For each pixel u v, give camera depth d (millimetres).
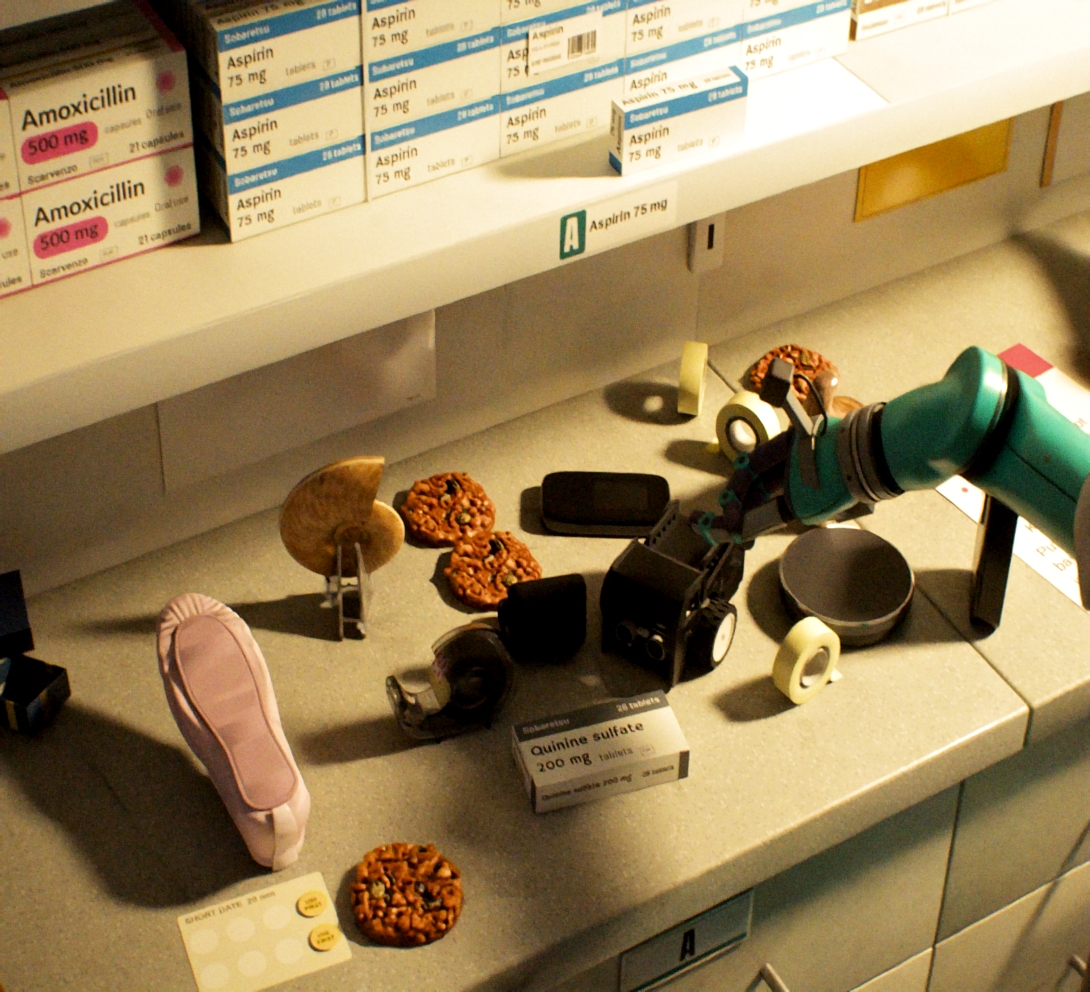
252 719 1437
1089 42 1606
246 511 1710
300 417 1690
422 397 1748
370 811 1476
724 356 1890
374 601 1637
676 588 1546
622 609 1568
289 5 1322
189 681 1455
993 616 1611
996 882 1712
